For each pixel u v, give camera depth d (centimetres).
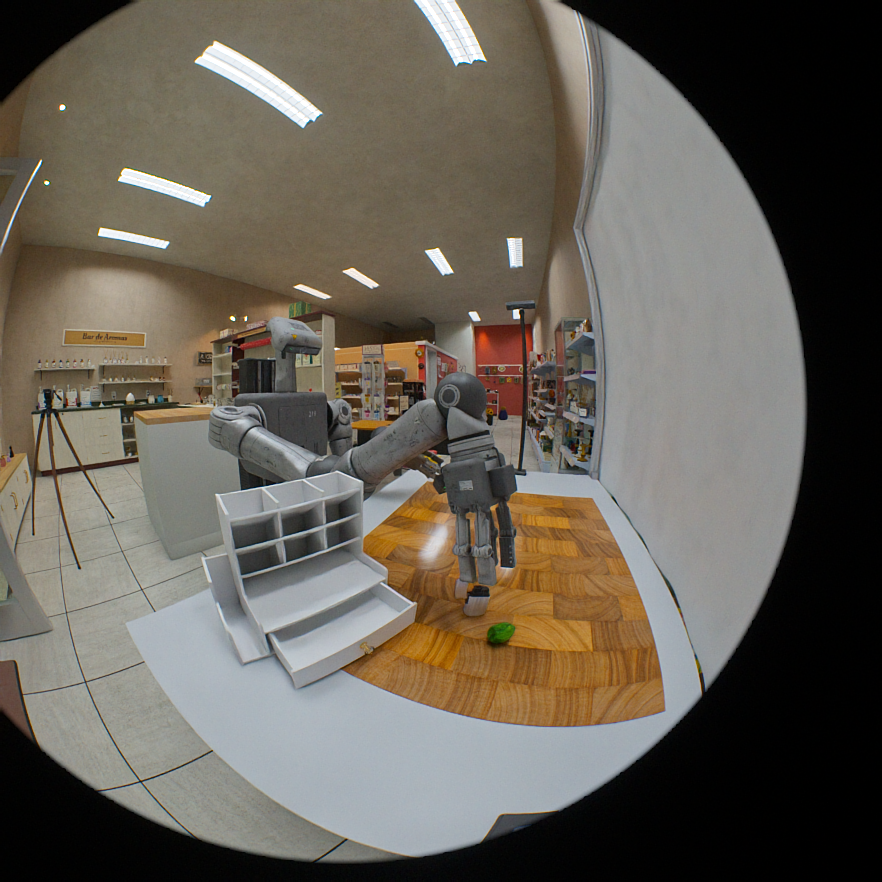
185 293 430.0
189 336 448.2
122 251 303.9
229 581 33.5
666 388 32.1
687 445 22.8
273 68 84.1
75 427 252.7
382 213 306.9
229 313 517.1
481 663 21.4
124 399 353.4
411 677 21.4
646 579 22.1
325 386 239.1
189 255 378.1
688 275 17.3
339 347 842.3
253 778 6.6
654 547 26.7
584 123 57.4
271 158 194.2
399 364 618.9
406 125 151.2
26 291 185.8
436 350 677.7
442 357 735.5
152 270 367.6
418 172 218.0
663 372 33.1
